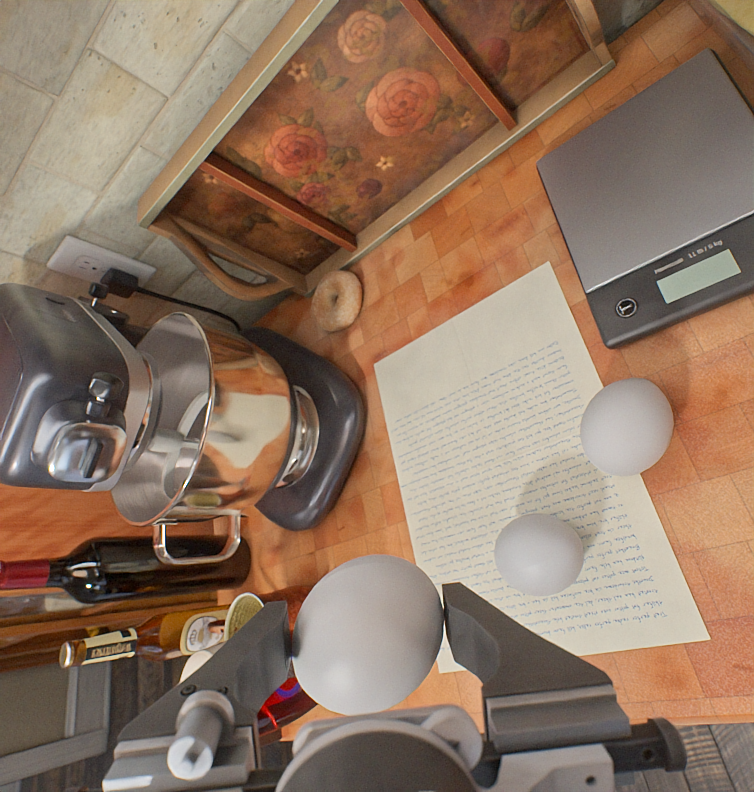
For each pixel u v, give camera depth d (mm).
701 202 393
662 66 463
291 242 672
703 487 372
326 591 224
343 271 672
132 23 421
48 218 581
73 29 417
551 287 488
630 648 380
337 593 219
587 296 445
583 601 409
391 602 211
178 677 2292
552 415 460
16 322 448
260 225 634
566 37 489
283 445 532
